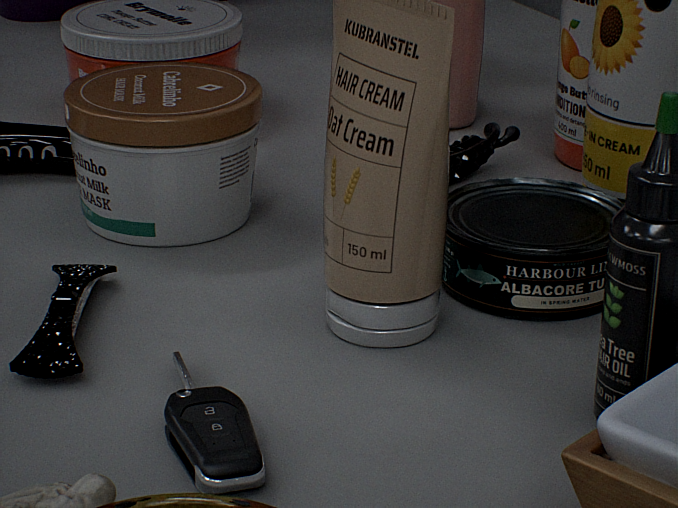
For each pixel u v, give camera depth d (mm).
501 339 607
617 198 673
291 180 772
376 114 566
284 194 753
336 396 561
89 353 590
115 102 678
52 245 689
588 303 622
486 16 1093
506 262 613
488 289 622
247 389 565
